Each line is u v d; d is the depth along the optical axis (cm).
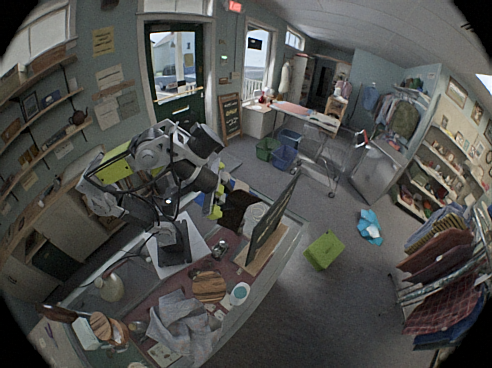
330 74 484.8
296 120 400.8
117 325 20.1
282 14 188.7
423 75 110.5
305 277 121.0
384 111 232.0
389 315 69.4
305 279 119.5
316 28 229.1
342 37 228.1
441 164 118.1
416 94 137.9
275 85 337.4
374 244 140.5
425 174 132.6
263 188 204.8
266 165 241.1
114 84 93.8
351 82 341.0
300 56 329.1
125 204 29.0
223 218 38.5
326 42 338.1
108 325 18.2
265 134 310.4
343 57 407.0
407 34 60.8
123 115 116.3
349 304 93.9
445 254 28.8
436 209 145.2
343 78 394.1
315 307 97.8
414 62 120.8
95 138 101.9
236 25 157.7
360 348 53.4
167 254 45.0
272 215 32.7
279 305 102.2
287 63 281.8
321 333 77.4
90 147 100.2
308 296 106.7
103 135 108.8
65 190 65.3
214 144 27.0
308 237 153.7
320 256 122.5
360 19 102.7
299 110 240.3
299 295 108.2
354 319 80.4
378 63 248.4
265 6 158.9
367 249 136.9
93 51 56.4
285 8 155.2
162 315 28.5
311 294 107.9
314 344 70.2
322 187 212.3
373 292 96.7
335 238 136.1
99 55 63.9
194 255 47.1
